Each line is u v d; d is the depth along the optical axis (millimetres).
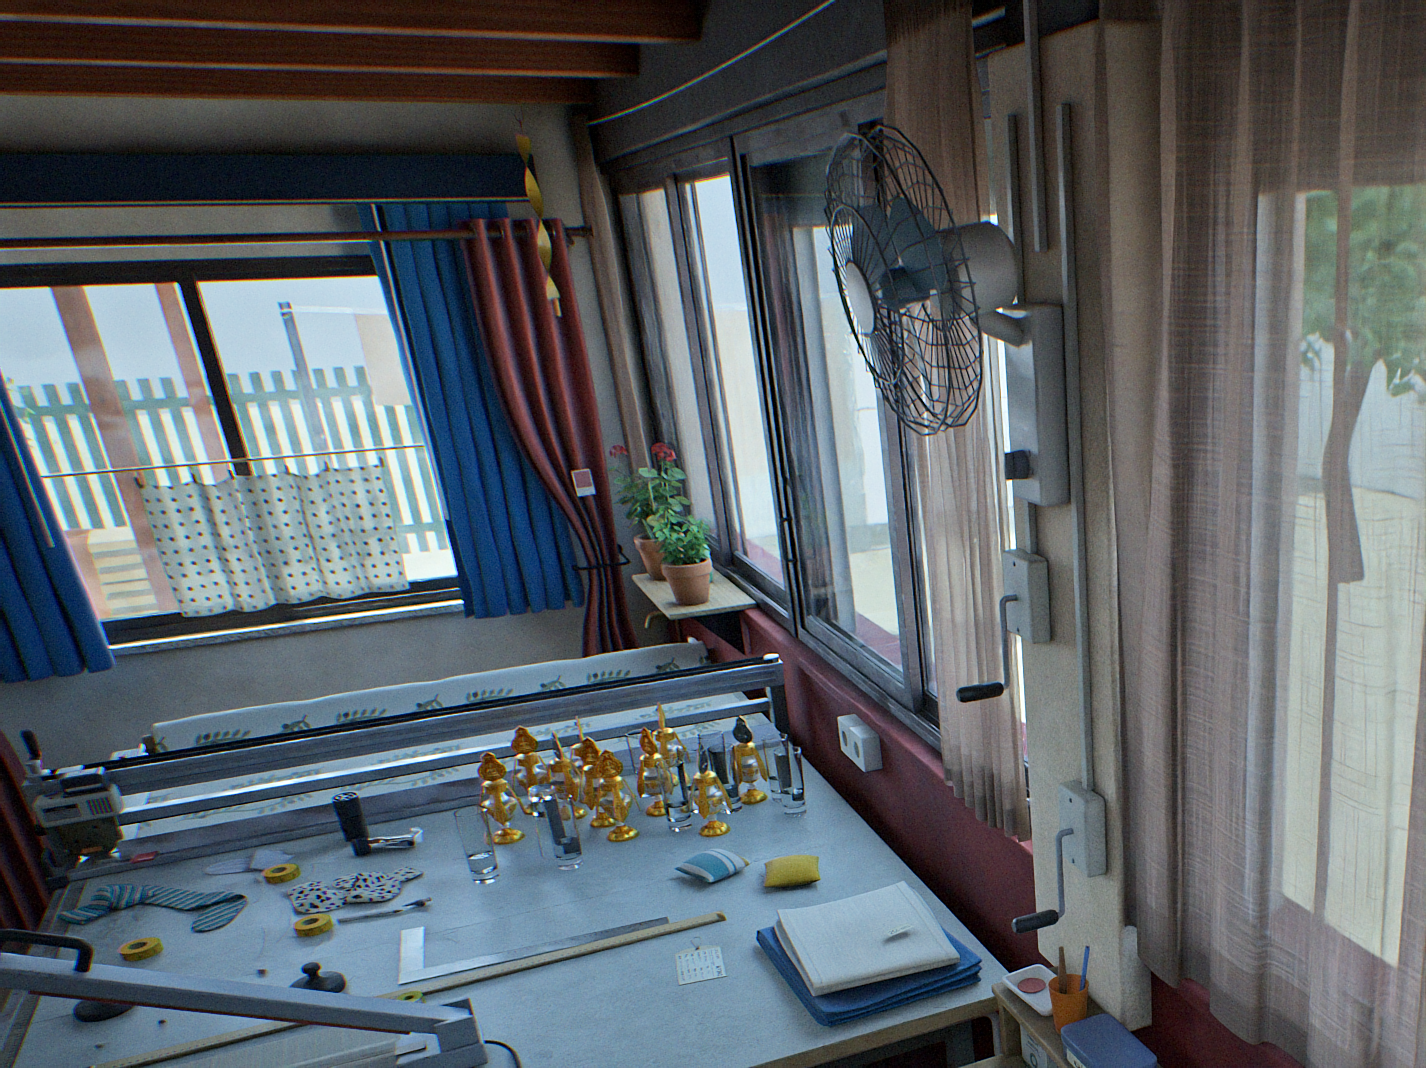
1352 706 1267
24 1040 2163
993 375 1866
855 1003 2152
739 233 3127
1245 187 1239
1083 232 1550
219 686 4514
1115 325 1497
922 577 2734
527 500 4711
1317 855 1387
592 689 3234
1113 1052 1835
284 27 2574
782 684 3460
